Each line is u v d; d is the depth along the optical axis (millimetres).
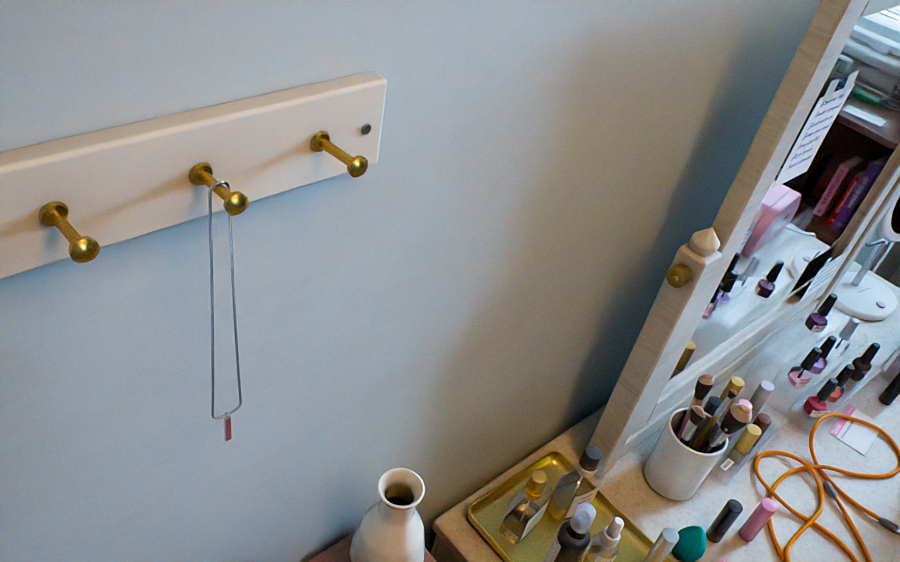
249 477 640
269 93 418
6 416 433
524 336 841
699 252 795
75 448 485
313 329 577
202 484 601
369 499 825
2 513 476
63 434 471
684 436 966
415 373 725
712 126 841
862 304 1409
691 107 778
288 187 450
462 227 629
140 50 358
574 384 1045
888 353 1340
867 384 1269
